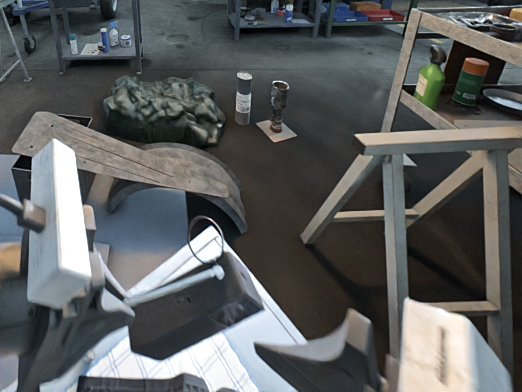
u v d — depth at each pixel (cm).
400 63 121.4
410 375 12.4
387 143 73.0
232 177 136.1
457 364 12.0
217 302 23.5
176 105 167.6
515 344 84.6
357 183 84.3
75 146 128.2
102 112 202.3
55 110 208.6
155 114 168.8
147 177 117.8
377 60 240.5
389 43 267.3
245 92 172.0
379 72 223.5
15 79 256.0
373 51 255.4
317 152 155.7
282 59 254.0
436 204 93.1
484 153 75.7
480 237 111.6
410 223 102.7
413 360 12.8
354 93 201.3
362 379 16.4
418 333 13.4
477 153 80.4
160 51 287.5
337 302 96.5
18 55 244.8
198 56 271.2
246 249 113.7
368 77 218.3
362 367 16.1
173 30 337.8
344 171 143.4
